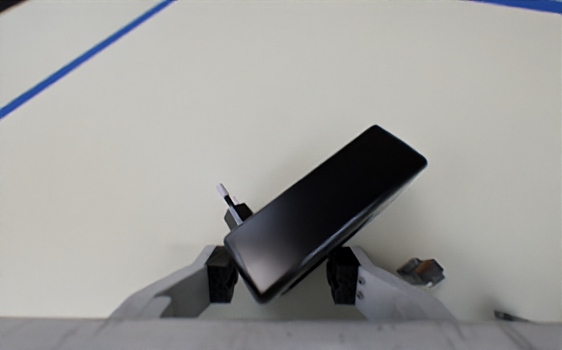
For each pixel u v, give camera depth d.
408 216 0.122
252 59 0.212
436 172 0.132
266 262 0.066
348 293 0.078
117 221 0.148
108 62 0.249
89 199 0.160
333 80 0.182
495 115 0.145
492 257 0.107
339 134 0.155
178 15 0.280
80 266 0.136
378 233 0.120
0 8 2.793
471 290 0.102
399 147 0.078
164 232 0.139
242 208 0.093
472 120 0.145
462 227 0.116
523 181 0.122
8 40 0.321
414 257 0.112
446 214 0.120
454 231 0.115
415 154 0.076
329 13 0.231
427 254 0.112
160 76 0.221
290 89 0.185
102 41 0.275
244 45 0.226
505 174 0.125
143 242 0.138
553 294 0.097
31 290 0.133
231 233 0.073
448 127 0.145
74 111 0.214
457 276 0.106
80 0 0.356
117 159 0.175
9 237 0.154
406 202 0.126
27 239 0.151
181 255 0.130
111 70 0.240
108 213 0.152
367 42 0.199
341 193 0.073
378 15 0.217
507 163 0.128
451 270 0.107
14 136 0.209
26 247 0.148
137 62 0.240
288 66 0.199
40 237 0.151
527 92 0.149
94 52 0.265
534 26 0.178
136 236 0.140
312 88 0.181
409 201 0.126
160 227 0.141
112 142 0.185
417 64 0.177
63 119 0.211
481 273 0.105
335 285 0.080
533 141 0.132
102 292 0.127
